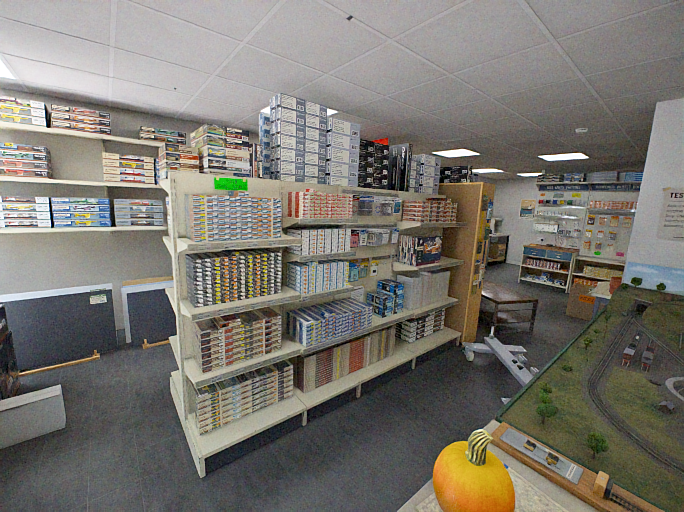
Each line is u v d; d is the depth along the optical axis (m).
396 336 2.990
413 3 1.269
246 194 1.618
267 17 1.408
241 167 1.932
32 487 1.460
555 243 5.974
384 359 2.561
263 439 1.796
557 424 0.939
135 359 2.698
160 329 3.018
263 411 1.863
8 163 2.355
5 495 1.409
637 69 1.721
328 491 1.537
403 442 1.884
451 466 0.619
